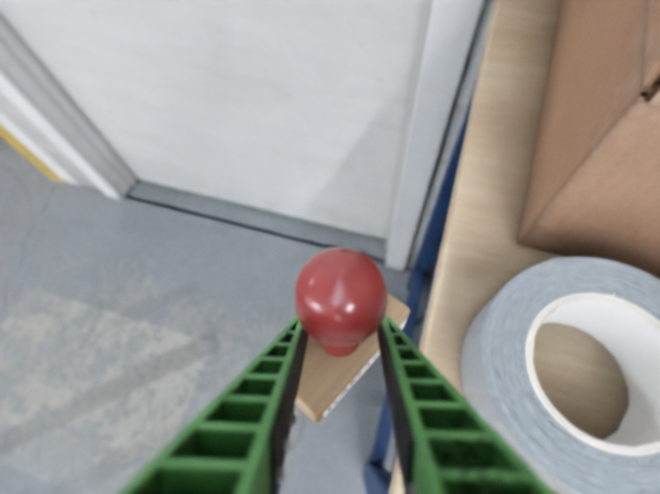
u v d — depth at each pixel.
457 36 0.537
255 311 1.242
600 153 0.211
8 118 1.171
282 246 1.328
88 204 1.444
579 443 0.209
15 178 1.511
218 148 1.126
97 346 1.227
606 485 0.201
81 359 1.213
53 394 1.176
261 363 0.112
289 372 0.106
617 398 0.263
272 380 0.101
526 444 0.210
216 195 1.394
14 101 1.044
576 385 0.267
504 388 0.222
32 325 1.268
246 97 0.906
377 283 0.119
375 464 0.910
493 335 0.234
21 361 1.222
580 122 0.243
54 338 1.246
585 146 0.224
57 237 1.395
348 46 0.711
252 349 1.194
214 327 1.229
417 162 0.783
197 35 0.791
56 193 1.472
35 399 1.174
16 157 1.553
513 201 0.326
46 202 1.458
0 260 1.371
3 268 1.358
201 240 1.356
